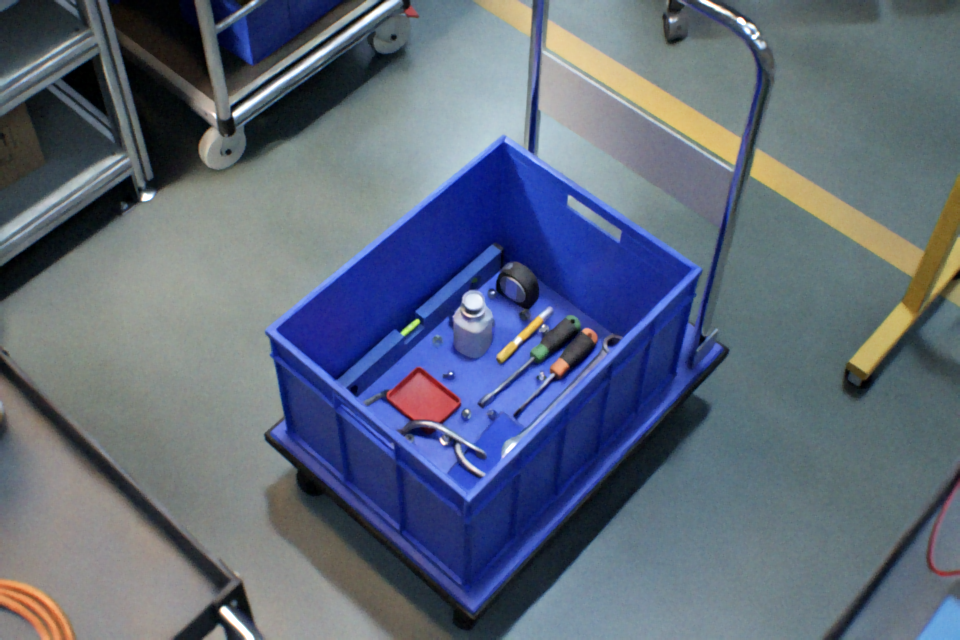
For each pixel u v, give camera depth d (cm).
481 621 206.8
